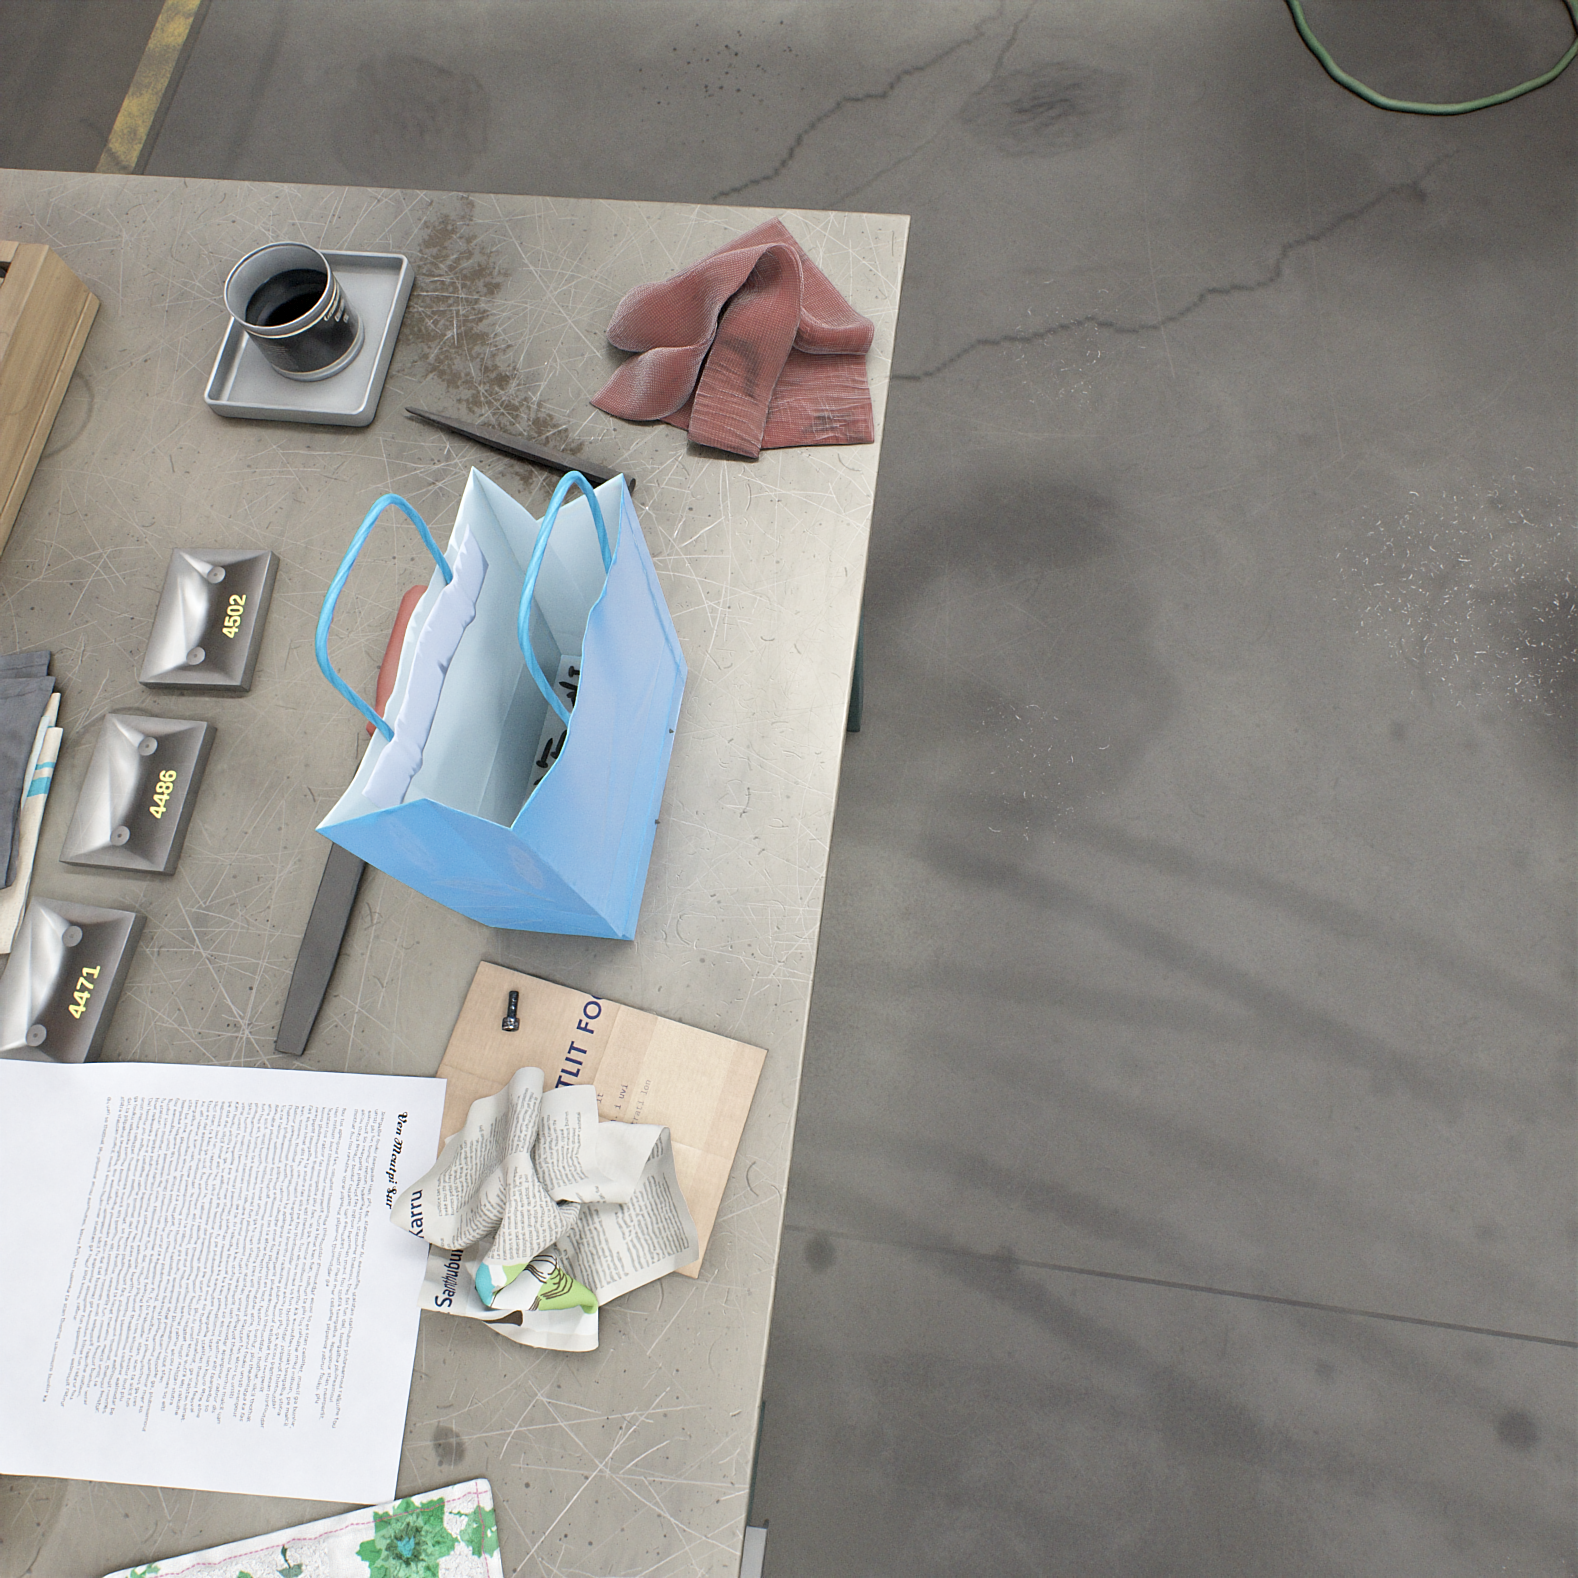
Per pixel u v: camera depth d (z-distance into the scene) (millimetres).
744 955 632
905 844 1570
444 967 641
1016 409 1780
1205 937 1504
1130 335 1809
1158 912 1518
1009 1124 1446
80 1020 633
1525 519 1664
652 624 578
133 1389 581
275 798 681
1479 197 1849
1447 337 1770
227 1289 594
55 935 650
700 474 733
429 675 494
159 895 666
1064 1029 1478
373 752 454
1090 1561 1292
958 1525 1312
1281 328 1795
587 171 1992
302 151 2052
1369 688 1598
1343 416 1738
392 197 824
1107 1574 1287
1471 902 1496
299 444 761
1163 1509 1304
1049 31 2024
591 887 545
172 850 665
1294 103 1936
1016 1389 1352
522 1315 571
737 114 2011
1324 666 1612
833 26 2062
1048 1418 1340
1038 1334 1369
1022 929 1523
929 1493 1324
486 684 570
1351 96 1933
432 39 2119
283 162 2046
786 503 722
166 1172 615
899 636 1670
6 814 665
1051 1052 1470
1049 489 1731
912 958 1520
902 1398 1356
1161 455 1737
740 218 797
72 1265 603
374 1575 545
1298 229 1853
